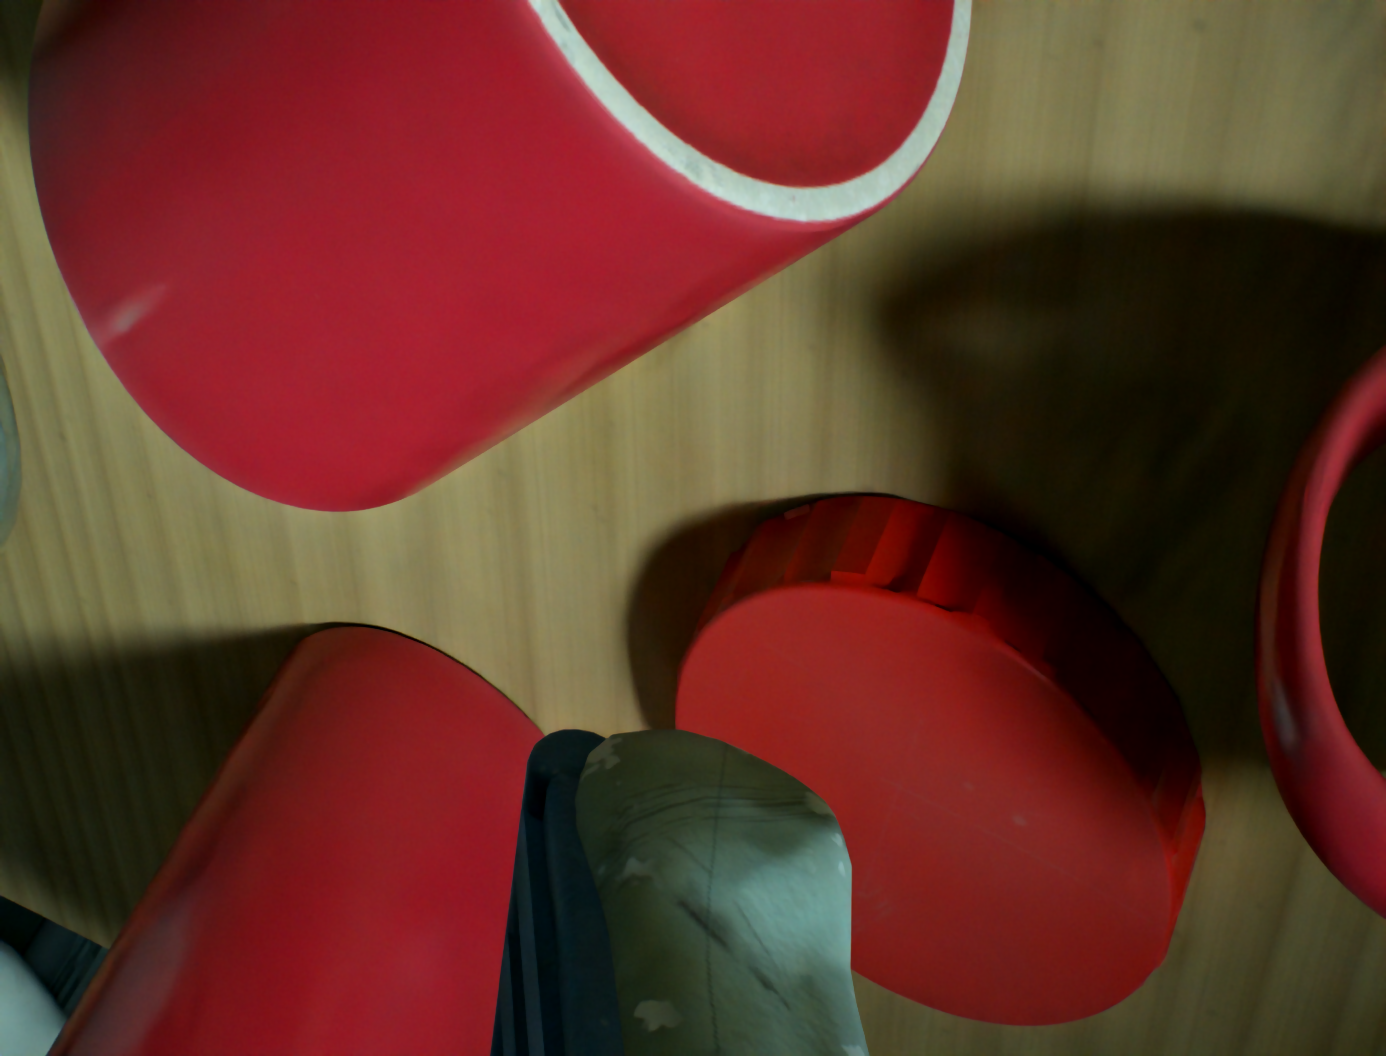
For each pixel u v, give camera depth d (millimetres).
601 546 413
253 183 264
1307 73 292
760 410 374
